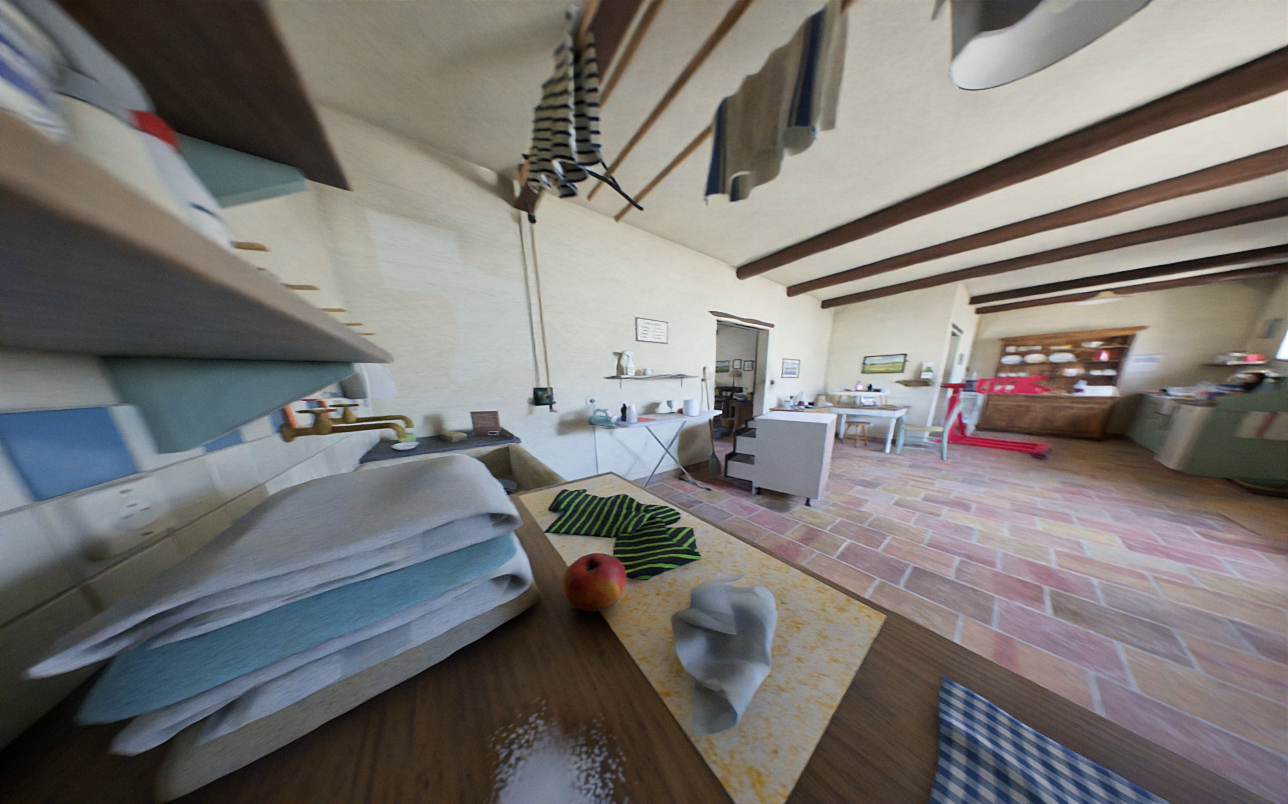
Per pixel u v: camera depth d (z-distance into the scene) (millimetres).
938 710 203
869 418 4013
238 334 187
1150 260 2685
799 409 3288
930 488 2299
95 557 249
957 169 1476
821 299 3818
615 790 165
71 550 237
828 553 1458
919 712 202
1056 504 1977
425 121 1163
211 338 200
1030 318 4405
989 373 4820
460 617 244
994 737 186
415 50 917
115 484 274
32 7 156
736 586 327
